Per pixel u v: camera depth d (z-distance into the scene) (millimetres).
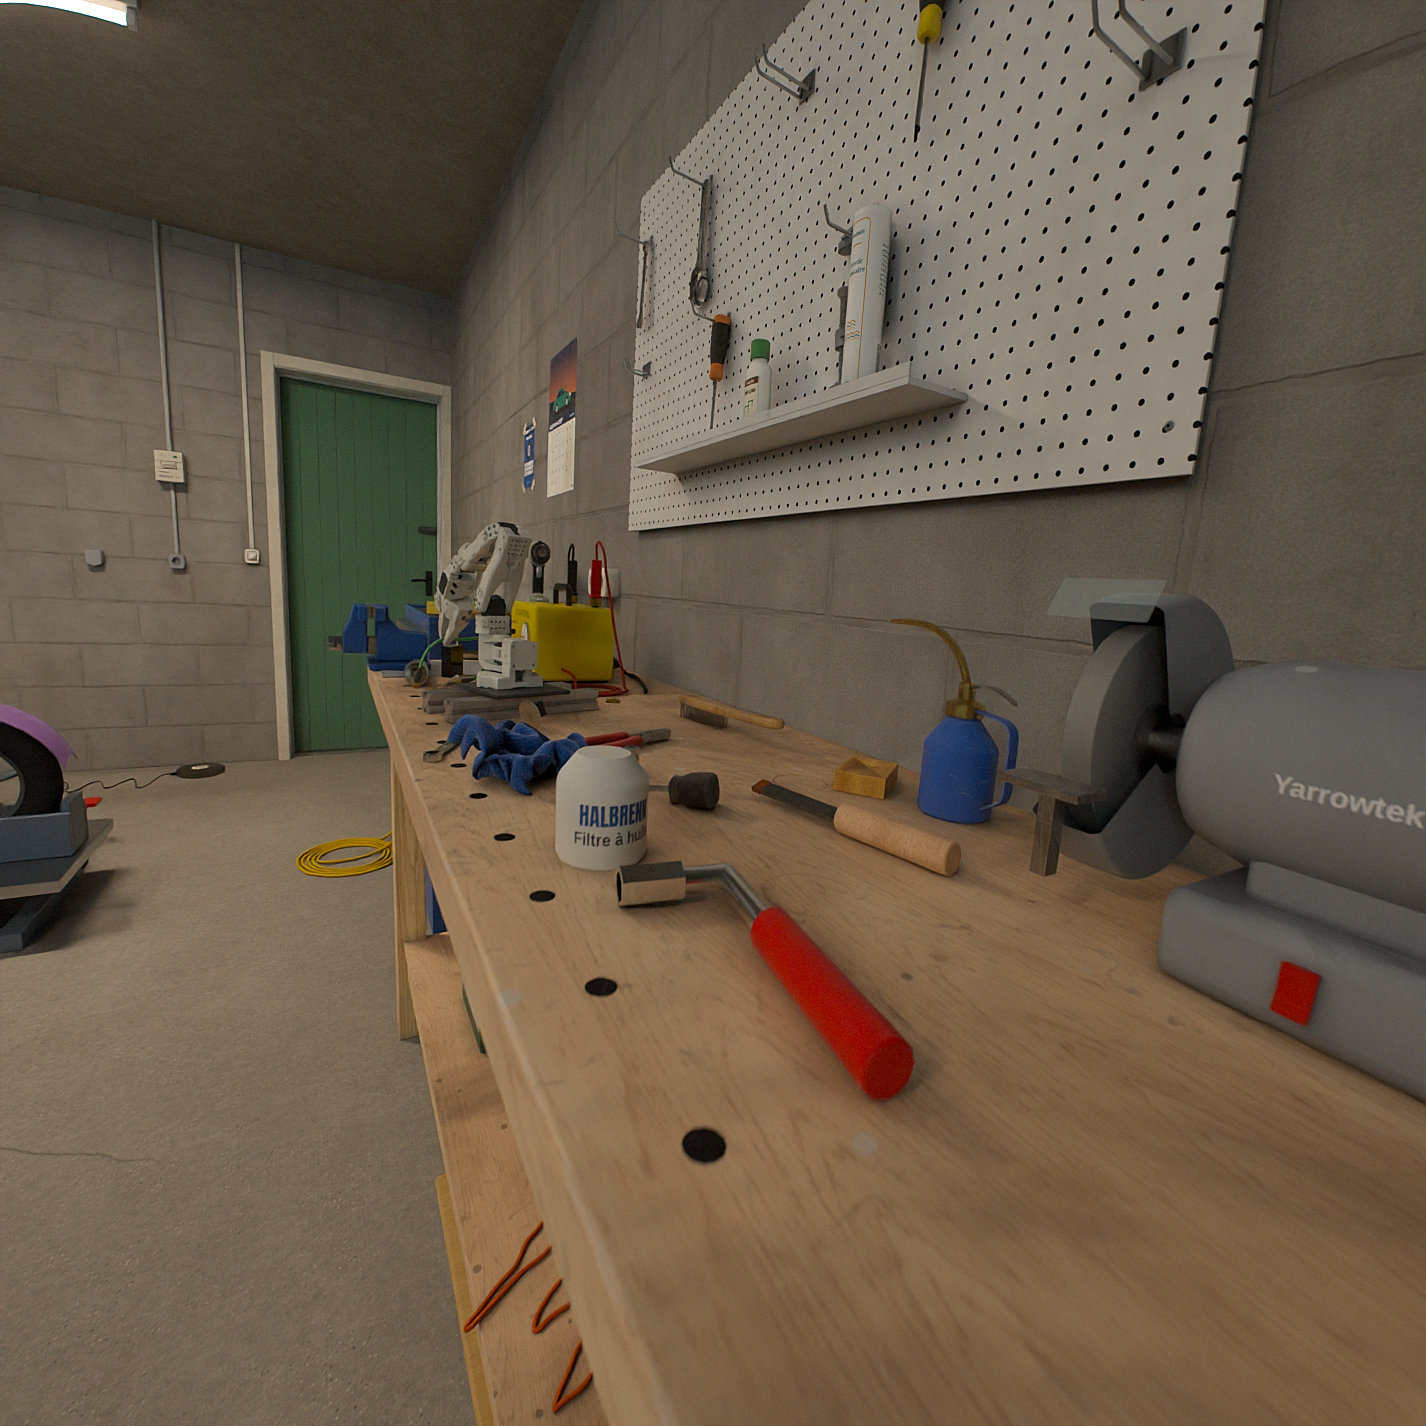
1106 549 675
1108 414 646
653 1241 229
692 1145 270
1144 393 616
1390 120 482
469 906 453
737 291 1215
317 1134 1410
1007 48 726
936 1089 311
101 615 3528
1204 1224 250
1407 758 329
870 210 823
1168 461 601
